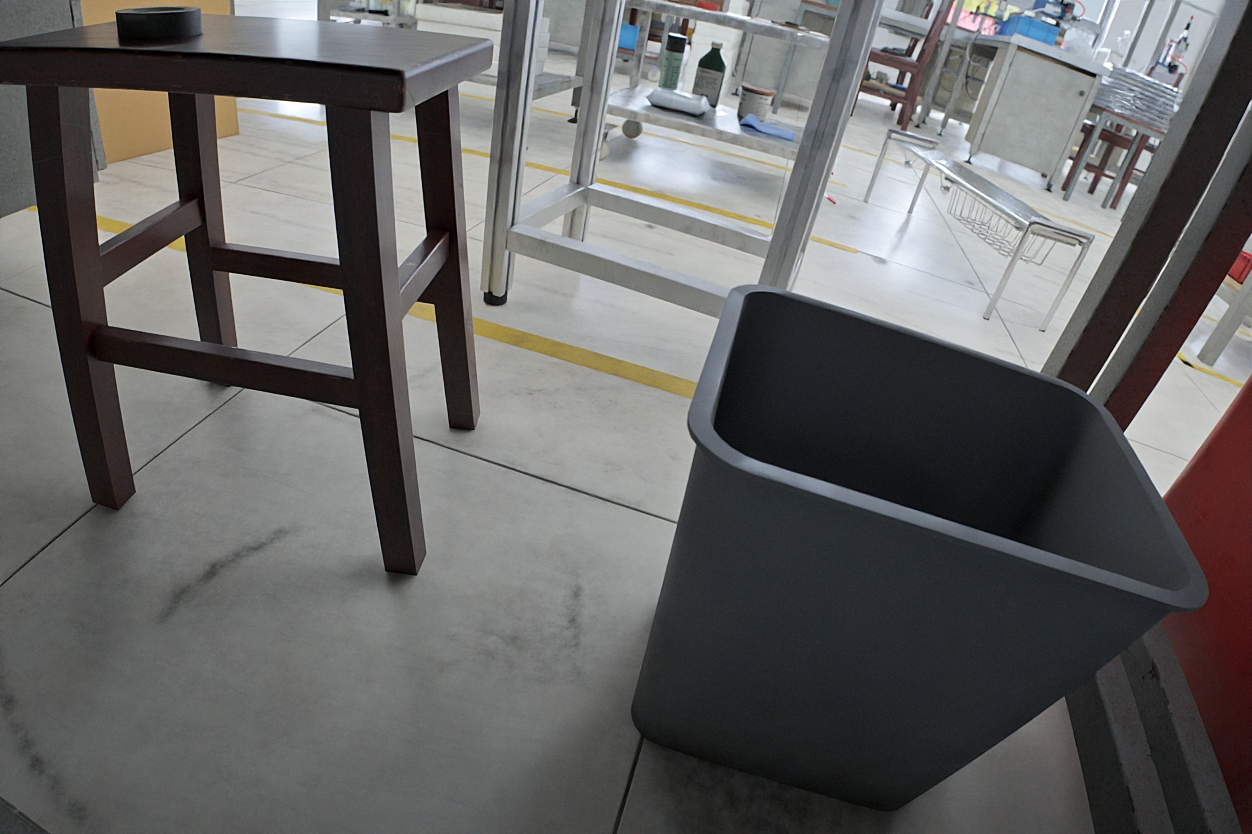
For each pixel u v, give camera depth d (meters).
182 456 0.674
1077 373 0.583
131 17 0.371
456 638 0.565
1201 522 0.488
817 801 0.492
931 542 0.306
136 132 1.400
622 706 0.539
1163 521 0.331
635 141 2.197
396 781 0.454
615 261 0.939
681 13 1.576
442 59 0.420
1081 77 3.057
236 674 0.493
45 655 0.460
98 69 0.353
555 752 0.496
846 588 0.341
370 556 0.619
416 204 1.383
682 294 0.926
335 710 0.489
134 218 1.142
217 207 0.641
